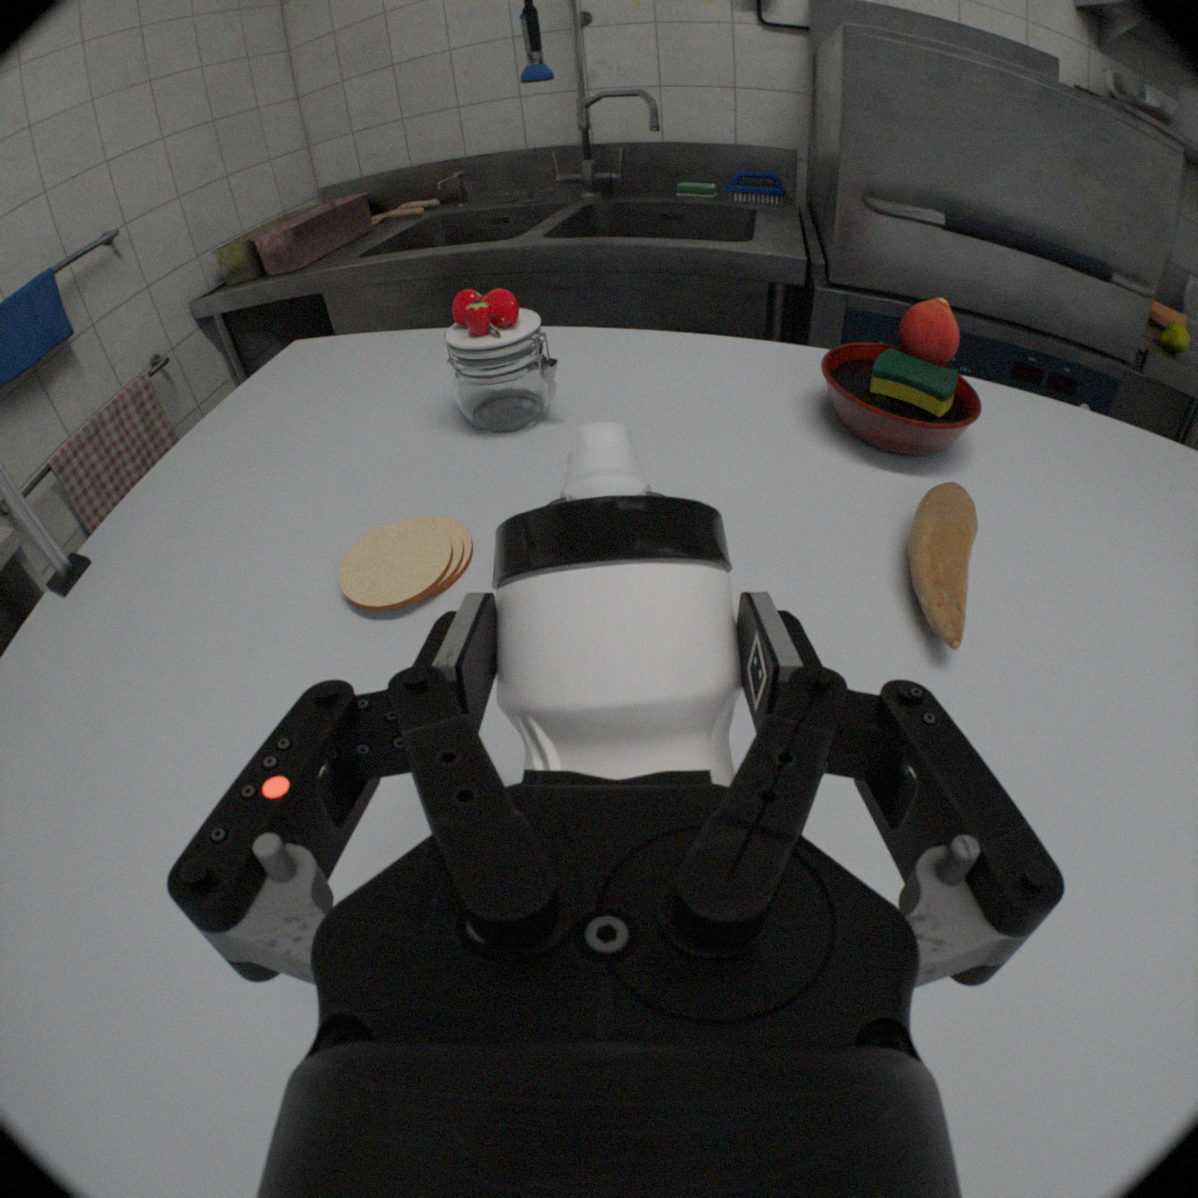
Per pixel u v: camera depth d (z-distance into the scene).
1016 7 0.588
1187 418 1.157
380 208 1.554
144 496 0.620
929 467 0.522
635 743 0.134
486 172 1.412
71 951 0.244
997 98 0.493
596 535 0.135
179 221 1.065
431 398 0.674
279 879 0.074
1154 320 0.820
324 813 0.095
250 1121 0.191
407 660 0.413
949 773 0.084
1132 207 0.502
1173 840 0.242
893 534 0.462
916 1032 0.217
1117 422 0.587
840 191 0.721
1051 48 0.633
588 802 0.086
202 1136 0.175
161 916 0.277
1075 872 0.254
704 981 0.058
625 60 1.086
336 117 1.312
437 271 1.031
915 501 0.489
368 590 0.439
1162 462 0.525
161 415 1.159
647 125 1.229
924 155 0.622
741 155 1.220
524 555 0.142
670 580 0.136
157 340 1.143
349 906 0.067
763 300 0.931
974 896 0.069
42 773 0.346
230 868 0.068
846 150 0.665
